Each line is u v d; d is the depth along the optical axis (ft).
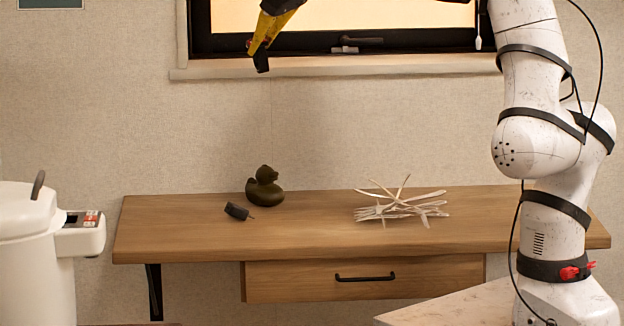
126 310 11.657
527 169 8.202
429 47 11.673
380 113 11.354
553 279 8.485
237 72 11.179
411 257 10.305
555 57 8.330
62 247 6.936
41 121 11.240
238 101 11.277
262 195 11.018
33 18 11.037
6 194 6.991
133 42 11.122
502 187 11.454
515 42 8.348
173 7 11.070
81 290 11.598
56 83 11.172
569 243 8.485
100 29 11.084
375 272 10.320
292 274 10.294
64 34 11.080
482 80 11.327
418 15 11.645
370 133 11.390
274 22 10.433
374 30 11.617
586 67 11.340
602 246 10.316
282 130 11.350
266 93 11.271
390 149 11.429
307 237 10.391
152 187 11.414
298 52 11.628
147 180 11.398
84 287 11.593
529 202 8.561
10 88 11.163
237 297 11.674
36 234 6.845
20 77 11.146
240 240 10.350
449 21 11.669
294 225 10.649
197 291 11.645
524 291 8.579
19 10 11.012
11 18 11.028
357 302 11.732
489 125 11.419
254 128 11.336
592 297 8.472
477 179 11.524
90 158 11.332
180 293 11.643
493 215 10.794
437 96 11.342
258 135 11.351
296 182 11.460
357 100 11.319
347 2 11.592
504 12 8.364
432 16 11.652
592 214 10.774
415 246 10.248
